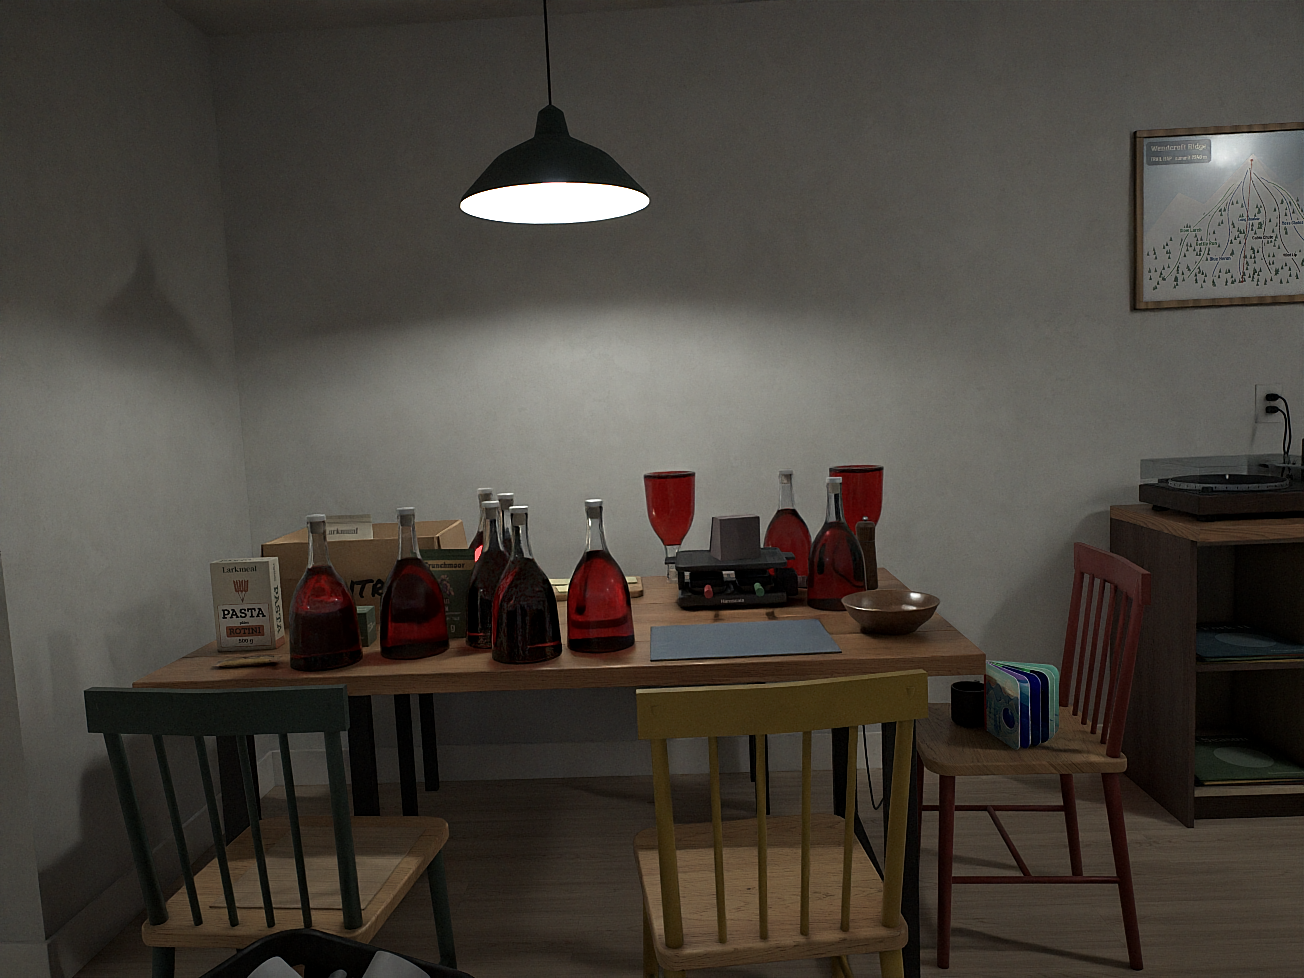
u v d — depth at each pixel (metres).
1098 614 2.105
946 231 2.917
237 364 3.035
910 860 1.832
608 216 2.262
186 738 2.647
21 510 2.029
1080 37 2.847
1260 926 2.093
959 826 2.642
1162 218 2.879
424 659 1.843
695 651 1.796
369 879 1.569
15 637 1.994
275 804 3.004
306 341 3.020
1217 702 2.994
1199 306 2.900
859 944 1.345
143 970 2.121
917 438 2.981
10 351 2.015
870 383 2.970
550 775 3.116
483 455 3.035
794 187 2.920
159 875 2.461
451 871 2.518
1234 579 2.954
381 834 1.734
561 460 3.028
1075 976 1.950
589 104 2.918
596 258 2.963
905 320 2.947
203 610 2.769
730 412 2.994
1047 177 2.890
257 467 3.066
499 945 2.161
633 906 2.302
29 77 2.108
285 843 1.715
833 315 2.954
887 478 2.997
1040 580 3.011
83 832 2.186
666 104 2.910
